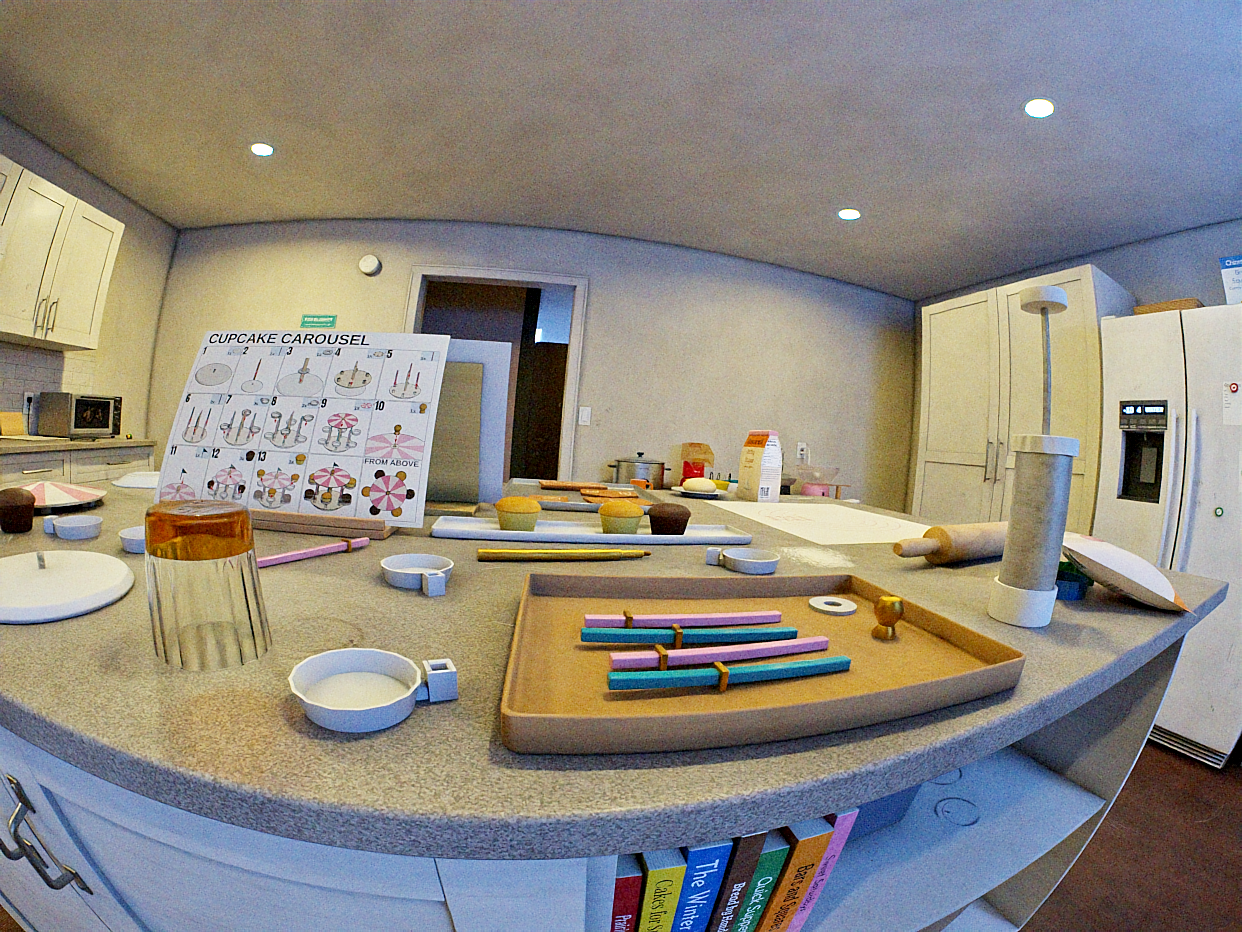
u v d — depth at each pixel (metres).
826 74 1.198
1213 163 0.741
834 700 0.199
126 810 0.112
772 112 1.477
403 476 0.584
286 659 0.218
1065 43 0.671
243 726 0.148
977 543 0.571
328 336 0.619
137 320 1.959
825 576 0.433
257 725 0.153
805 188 2.038
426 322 3.691
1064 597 0.390
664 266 2.962
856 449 3.370
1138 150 0.950
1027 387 1.930
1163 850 0.470
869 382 3.368
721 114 1.535
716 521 0.877
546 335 6.147
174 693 0.150
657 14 1.012
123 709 0.120
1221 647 0.784
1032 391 1.901
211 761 0.118
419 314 2.712
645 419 2.995
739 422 3.139
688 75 1.313
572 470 2.911
